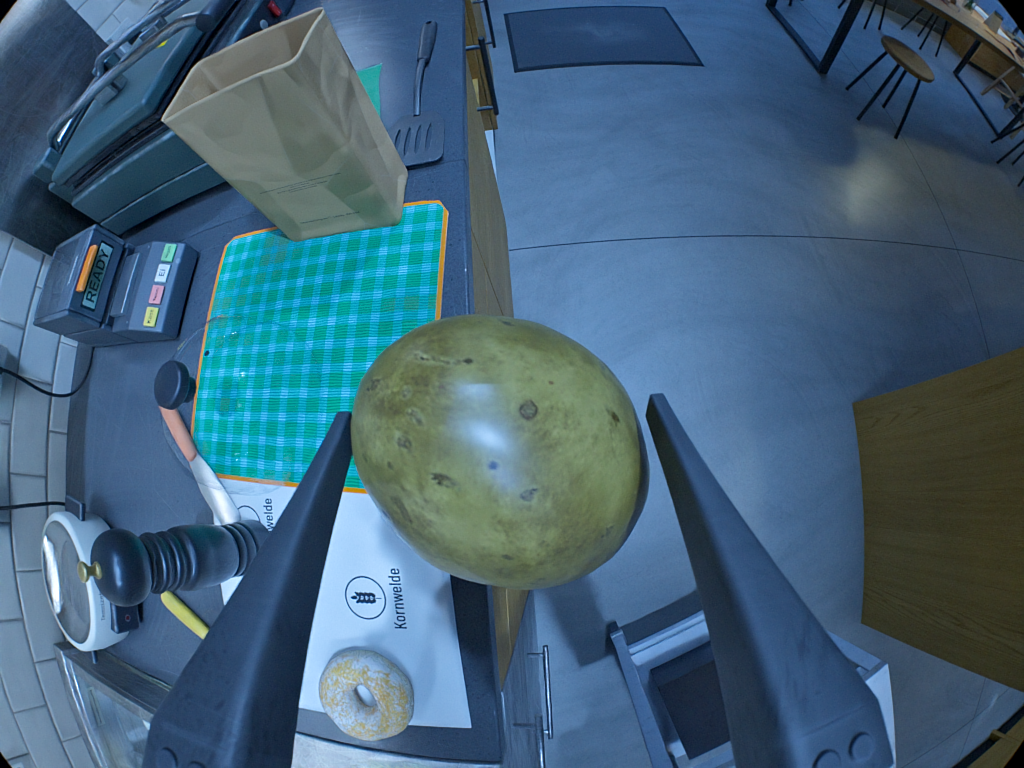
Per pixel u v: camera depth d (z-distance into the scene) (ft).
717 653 0.185
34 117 0.889
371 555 1.124
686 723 2.418
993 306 3.506
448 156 1.371
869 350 3.766
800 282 4.034
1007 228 3.630
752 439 3.794
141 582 0.627
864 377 3.721
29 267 1.149
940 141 4.134
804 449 3.690
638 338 4.144
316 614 1.103
